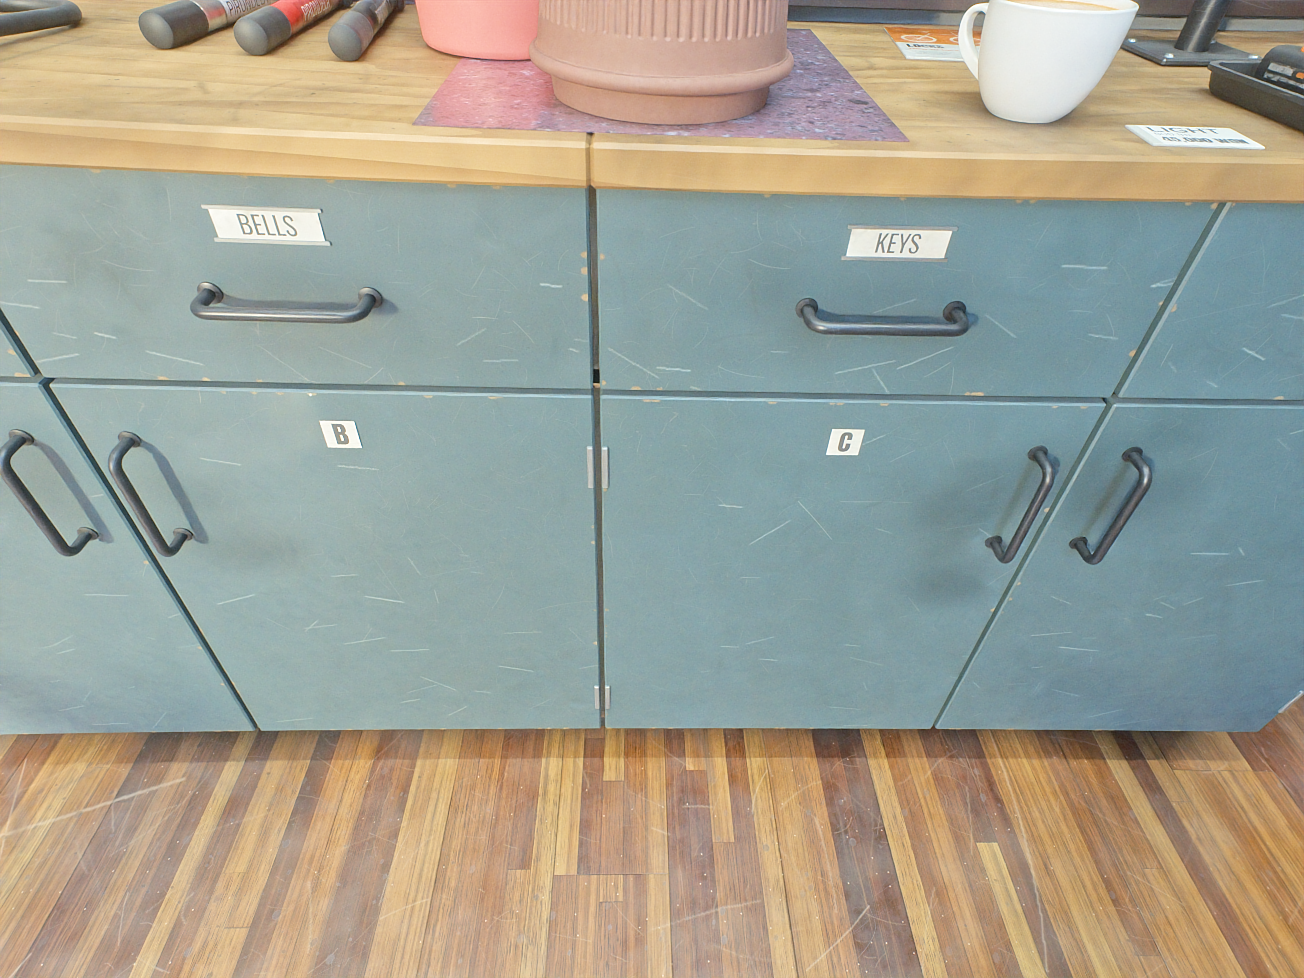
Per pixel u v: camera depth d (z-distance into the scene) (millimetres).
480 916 913
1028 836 1013
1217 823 1040
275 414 645
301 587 796
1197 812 1050
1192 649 908
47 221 530
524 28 622
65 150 481
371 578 789
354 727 985
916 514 744
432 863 957
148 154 483
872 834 1006
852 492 722
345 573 783
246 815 996
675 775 1057
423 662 892
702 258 558
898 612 849
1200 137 530
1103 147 512
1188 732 1145
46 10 625
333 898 923
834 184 504
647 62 482
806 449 684
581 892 937
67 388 623
